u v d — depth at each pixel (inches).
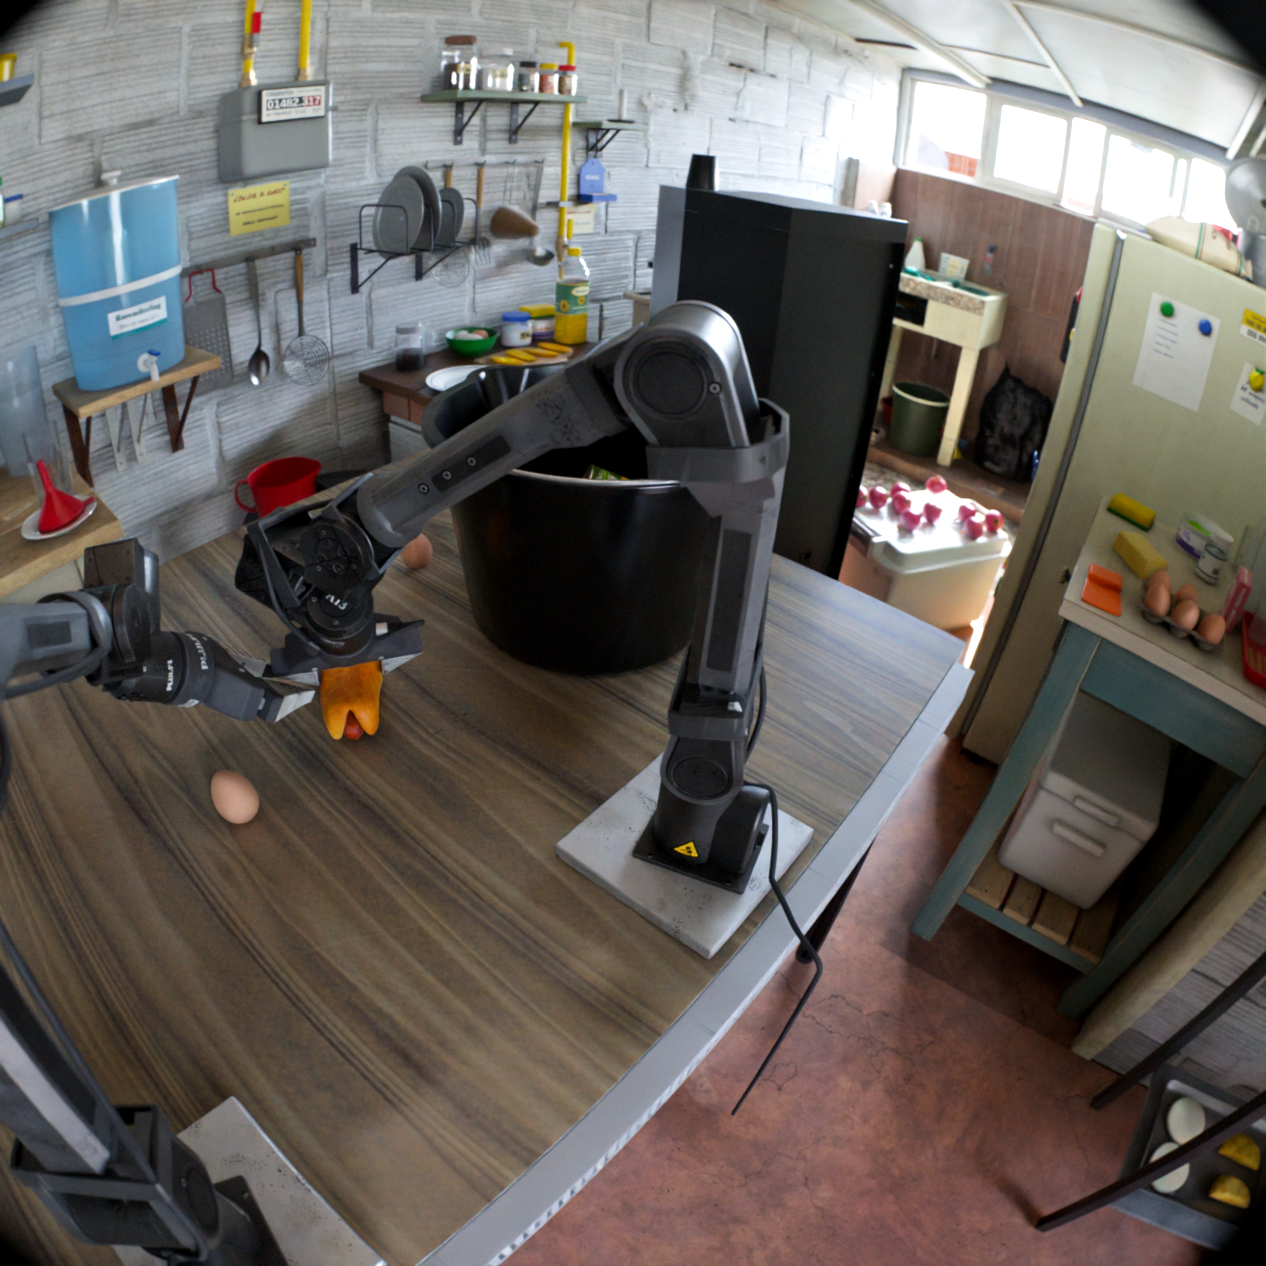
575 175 75.69
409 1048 19.51
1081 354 48.88
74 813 24.51
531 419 17.36
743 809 23.31
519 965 22.21
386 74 53.24
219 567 38.99
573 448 39.29
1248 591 34.23
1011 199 112.76
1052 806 48.05
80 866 22.63
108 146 38.70
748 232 51.51
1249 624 36.79
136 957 20.25
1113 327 46.01
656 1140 43.28
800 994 52.92
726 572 18.52
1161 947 41.04
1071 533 56.08
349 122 53.77
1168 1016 39.61
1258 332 37.56
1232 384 41.01
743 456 15.92
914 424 128.65
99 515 37.73
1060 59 67.89
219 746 28.44
